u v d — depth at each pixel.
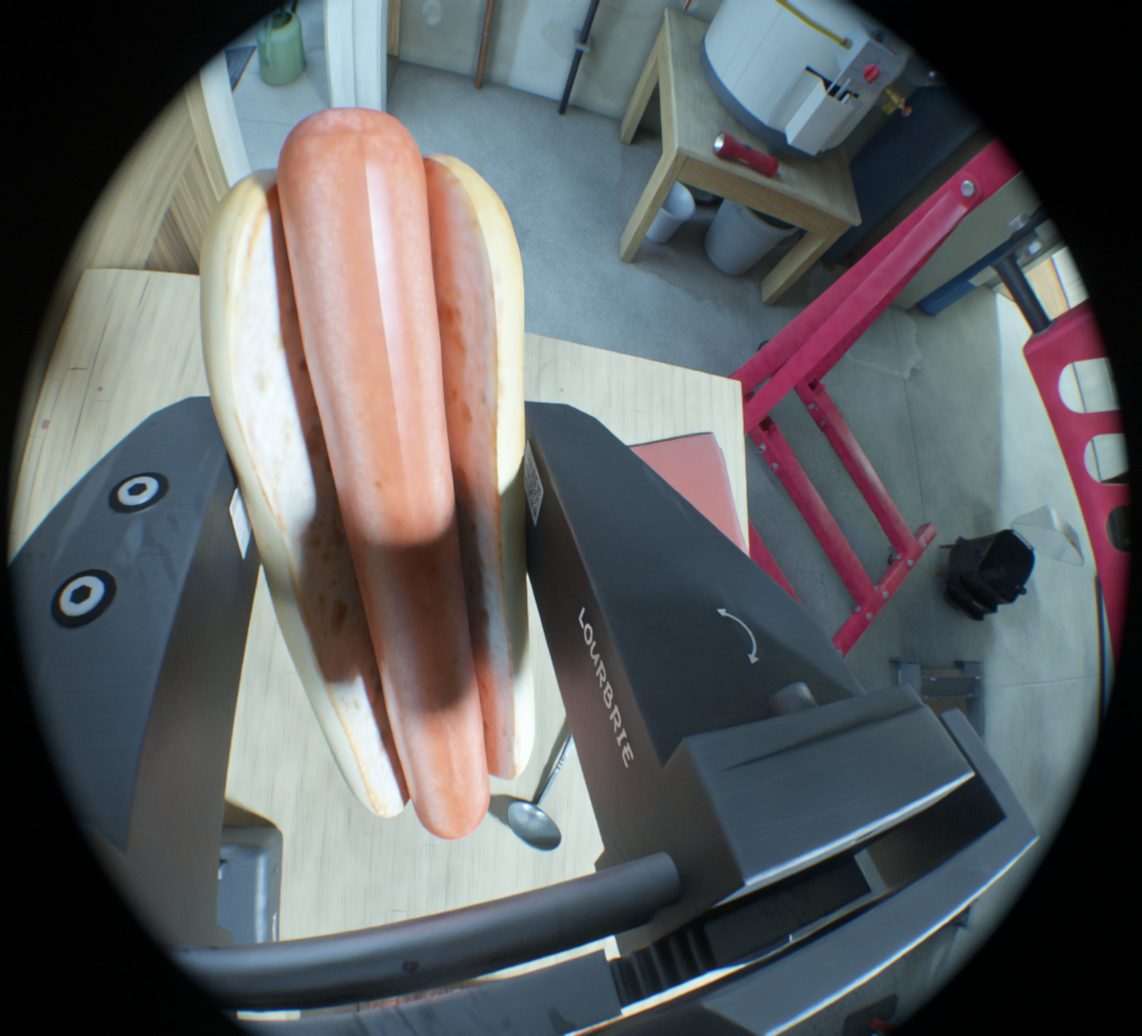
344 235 0.053
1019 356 2.325
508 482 0.084
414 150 0.055
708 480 0.469
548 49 1.542
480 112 1.611
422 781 0.099
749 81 1.148
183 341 0.366
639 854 0.056
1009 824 0.052
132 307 0.357
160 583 0.053
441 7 1.394
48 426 0.321
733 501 0.478
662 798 0.051
